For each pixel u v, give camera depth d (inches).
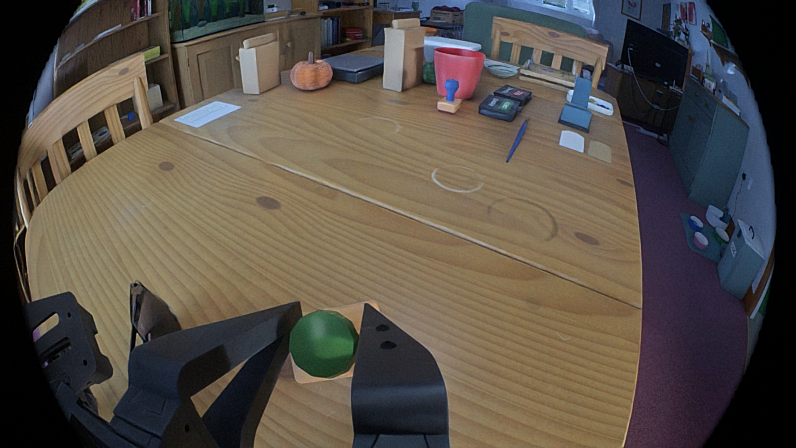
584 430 7.26
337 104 24.82
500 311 10.66
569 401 8.04
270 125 21.54
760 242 39.29
